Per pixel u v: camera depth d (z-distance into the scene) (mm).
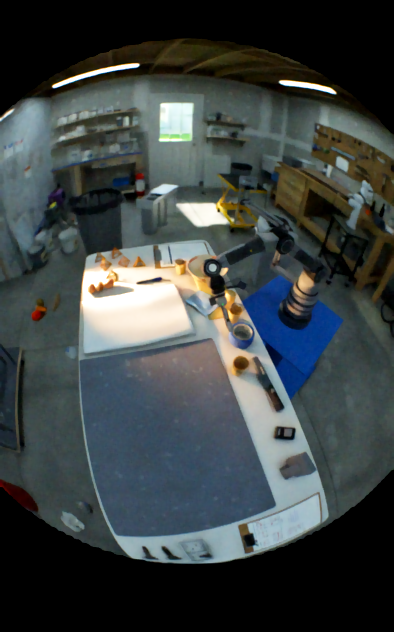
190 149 3756
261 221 1969
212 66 2084
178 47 1042
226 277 1261
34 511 566
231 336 950
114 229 2383
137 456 631
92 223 2182
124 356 904
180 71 2377
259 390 825
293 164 3072
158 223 2993
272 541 322
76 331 1865
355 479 884
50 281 2290
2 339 1707
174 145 3627
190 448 665
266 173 4410
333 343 1861
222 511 486
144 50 1047
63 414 1347
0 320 1861
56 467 1036
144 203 2594
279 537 334
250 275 2454
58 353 1697
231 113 3264
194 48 1091
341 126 2119
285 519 416
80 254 2633
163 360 903
